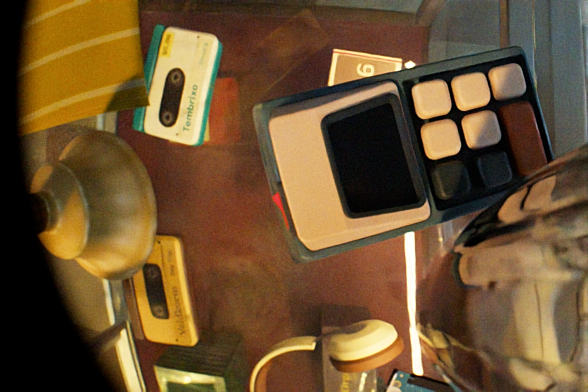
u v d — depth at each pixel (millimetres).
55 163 110
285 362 555
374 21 719
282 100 181
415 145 200
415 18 748
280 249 594
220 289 539
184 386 350
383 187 186
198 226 544
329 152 173
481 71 226
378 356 357
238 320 540
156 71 348
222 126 572
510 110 213
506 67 216
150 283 308
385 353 363
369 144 186
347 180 177
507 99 219
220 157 580
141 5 551
